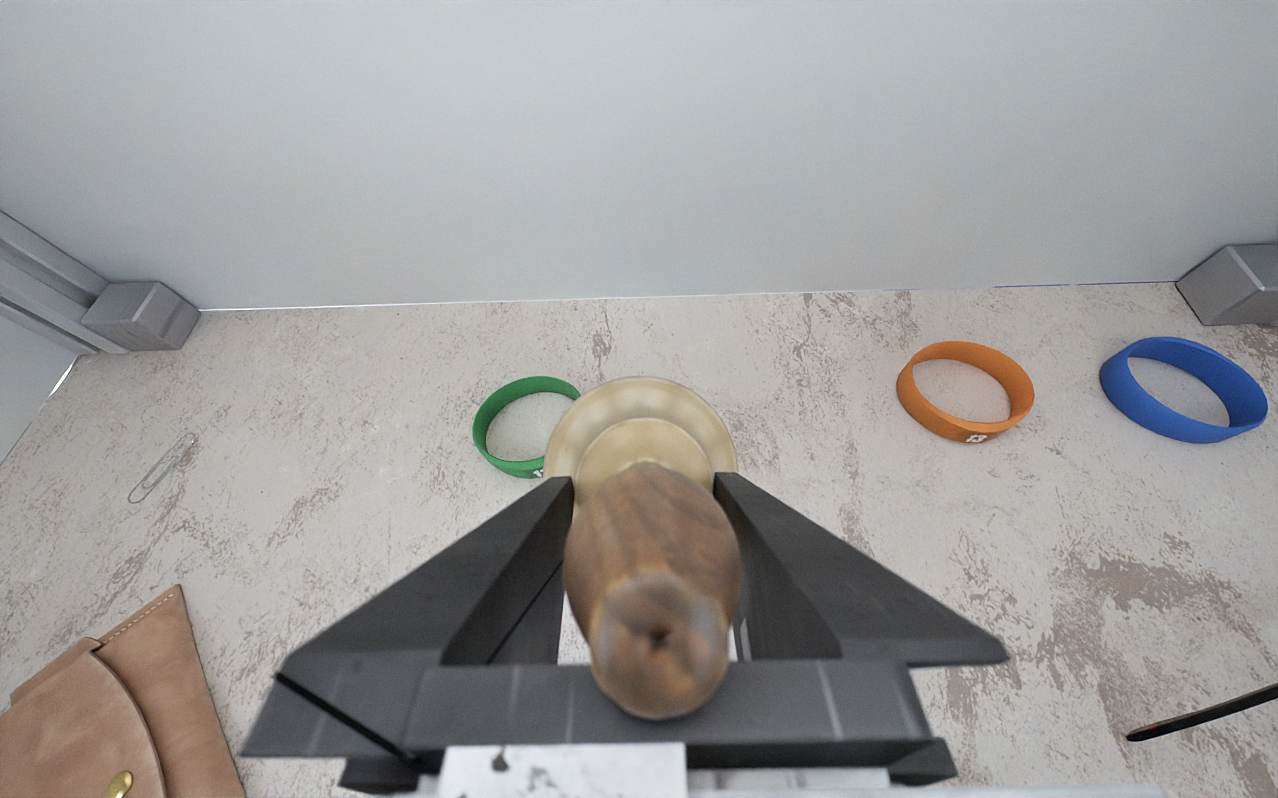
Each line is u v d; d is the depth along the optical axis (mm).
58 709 217
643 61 206
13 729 216
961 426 260
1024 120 226
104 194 271
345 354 335
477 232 292
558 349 325
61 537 280
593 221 283
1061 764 202
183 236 298
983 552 245
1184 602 228
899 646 54
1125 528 246
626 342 325
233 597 257
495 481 281
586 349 324
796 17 191
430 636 58
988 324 314
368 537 269
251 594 257
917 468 269
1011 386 283
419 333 340
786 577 74
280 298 350
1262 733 203
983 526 251
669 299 341
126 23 196
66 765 206
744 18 192
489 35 198
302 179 261
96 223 290
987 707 213
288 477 290
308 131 236
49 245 303
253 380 329
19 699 231
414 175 257
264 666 239
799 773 56
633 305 340
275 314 358
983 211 273
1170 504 251
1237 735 203
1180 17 189
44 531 283
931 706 214
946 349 292
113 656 232
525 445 291
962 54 202
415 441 297
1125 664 218
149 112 229
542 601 105
